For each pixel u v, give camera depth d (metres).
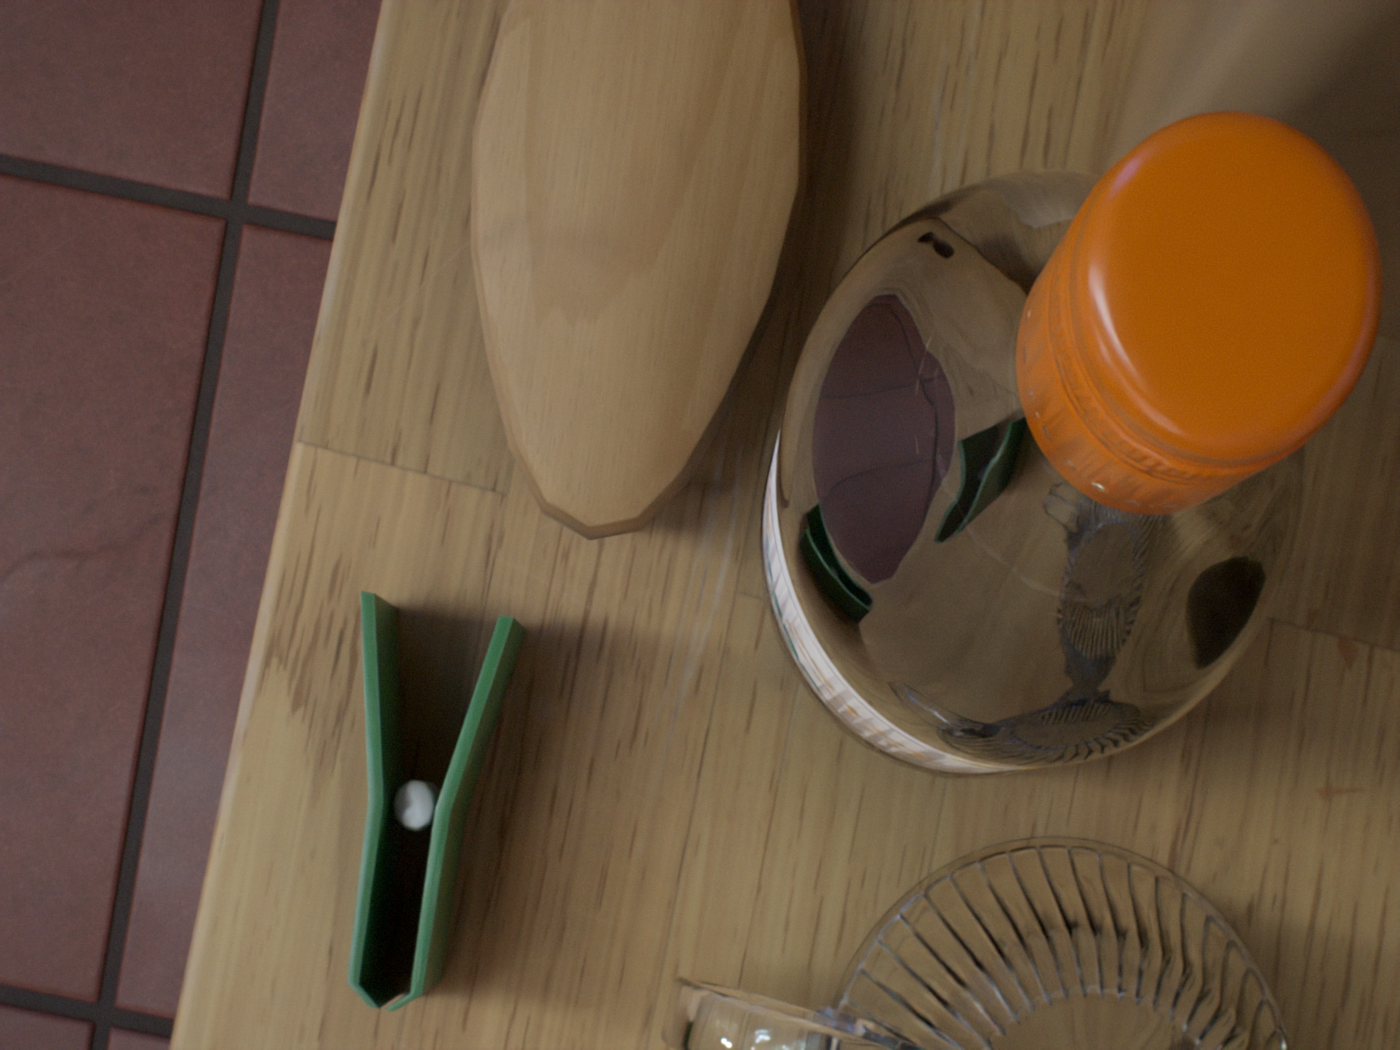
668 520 0.656
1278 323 0.325
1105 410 0.335
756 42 0.625
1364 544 0.655
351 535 0.656
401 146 0.660
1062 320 0.338
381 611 0.622
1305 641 0.654
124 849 1.521
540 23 0.626
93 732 1.523
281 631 0.655
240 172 1.538
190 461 1.531
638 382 0.622
